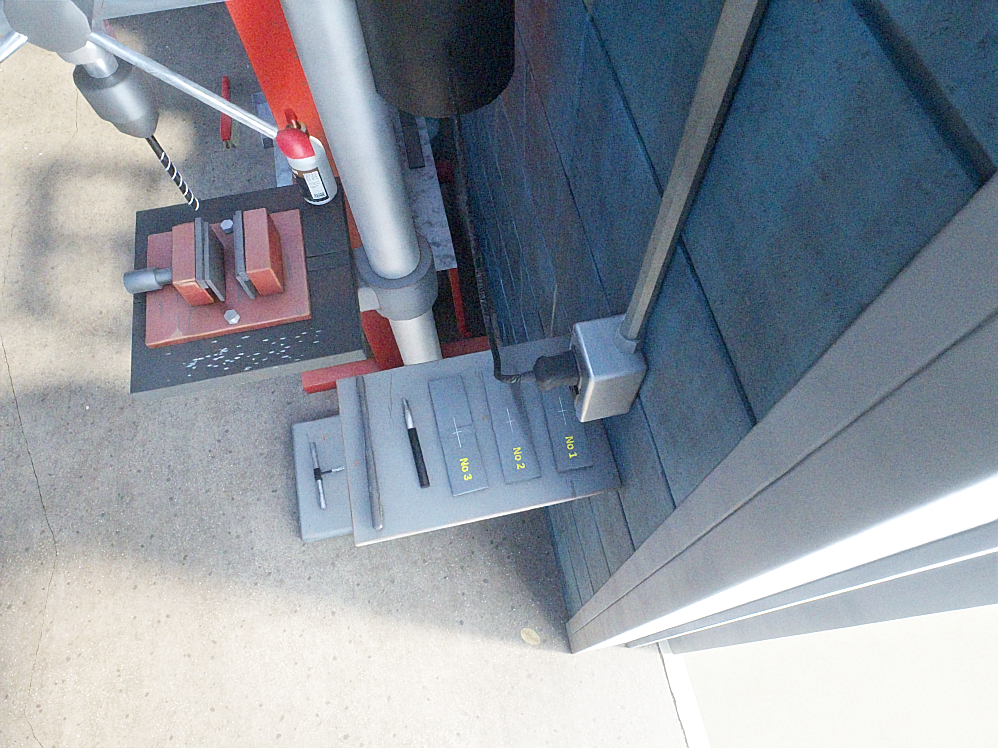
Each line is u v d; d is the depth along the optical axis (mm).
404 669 1546
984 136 189
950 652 1542
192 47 2469
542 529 1680
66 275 2038
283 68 923
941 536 397
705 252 394
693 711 1499
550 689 1523
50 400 1858
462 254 2047
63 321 1968
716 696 1511
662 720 1492
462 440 748
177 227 863
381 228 830
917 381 218
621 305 597
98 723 1509
